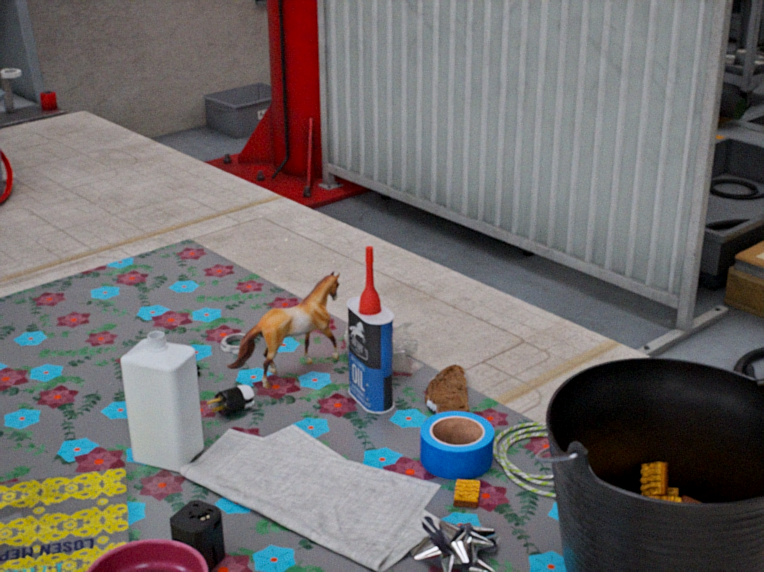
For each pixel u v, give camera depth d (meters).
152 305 2.133
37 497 1.566
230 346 1.955
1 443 1.695
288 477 1.608
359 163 4.768
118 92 5.536
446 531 1.434
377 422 1.747
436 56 4.206
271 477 1.608
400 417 1.760
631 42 3.514
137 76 5.580
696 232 3.517
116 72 5.493
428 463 1.617
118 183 2.772
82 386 1.853
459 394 1.799
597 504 1.242
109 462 1.648
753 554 1.235
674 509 1.182
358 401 1.800
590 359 1.932
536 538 1.480
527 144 3.988
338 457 1.656
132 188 2.738
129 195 2.693
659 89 3.486
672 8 3.362
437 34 4.170
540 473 1.617
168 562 1.292
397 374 1.885
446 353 1.955
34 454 1.667
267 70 6.117
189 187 2.741
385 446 1.685
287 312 1.825
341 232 2.469
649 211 3.657
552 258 4.035
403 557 1.446
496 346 1.978
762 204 4.595
